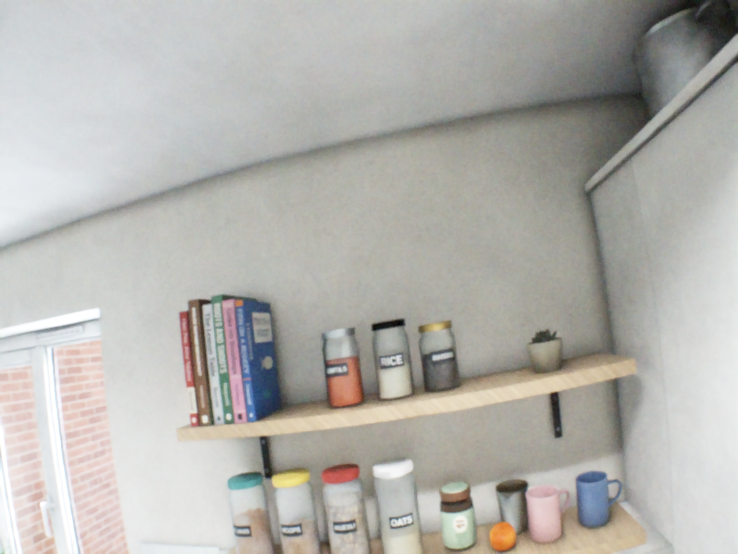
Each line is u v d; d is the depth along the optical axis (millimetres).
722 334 567
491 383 942
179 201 1253
